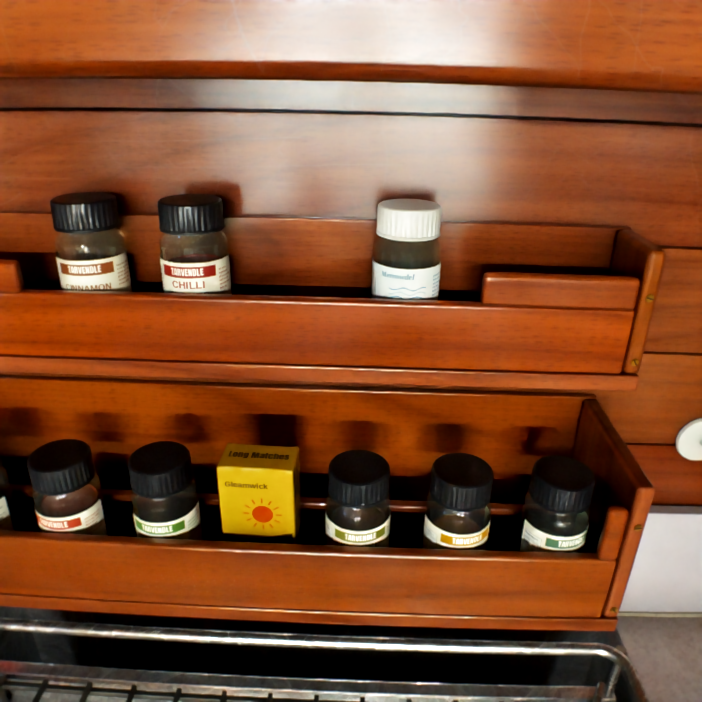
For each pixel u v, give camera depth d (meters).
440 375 0.406
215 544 0.403
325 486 0.519
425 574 0.405
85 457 0.410
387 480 0.403
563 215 0.424
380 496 0.401
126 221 0.427
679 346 0.463
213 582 0.413
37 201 0.429
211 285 0.400
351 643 0.451
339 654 0.612
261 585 0.413
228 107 0.400
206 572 0.409
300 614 0.424
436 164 0.411
